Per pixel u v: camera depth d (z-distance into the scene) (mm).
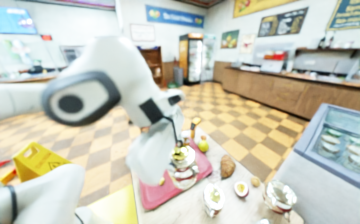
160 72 4109
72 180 288
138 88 184
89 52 154
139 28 3279
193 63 4175
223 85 3659
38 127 2018
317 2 1930
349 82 1615
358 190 402
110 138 1751
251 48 3161
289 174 610
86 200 983
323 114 857
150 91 197
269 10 2587
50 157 1030
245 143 1607
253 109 2551
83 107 143
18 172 837
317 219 532
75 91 136
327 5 1841
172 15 3642
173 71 4487
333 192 464
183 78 4434
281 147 1509
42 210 216
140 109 188
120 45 165
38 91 201
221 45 4069
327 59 1981
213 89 3957
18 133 1856
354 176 417
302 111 2038
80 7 3730
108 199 513
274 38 2637
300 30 2201
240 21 3262
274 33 2599
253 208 418
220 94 3490
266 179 1129
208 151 685
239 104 2810
